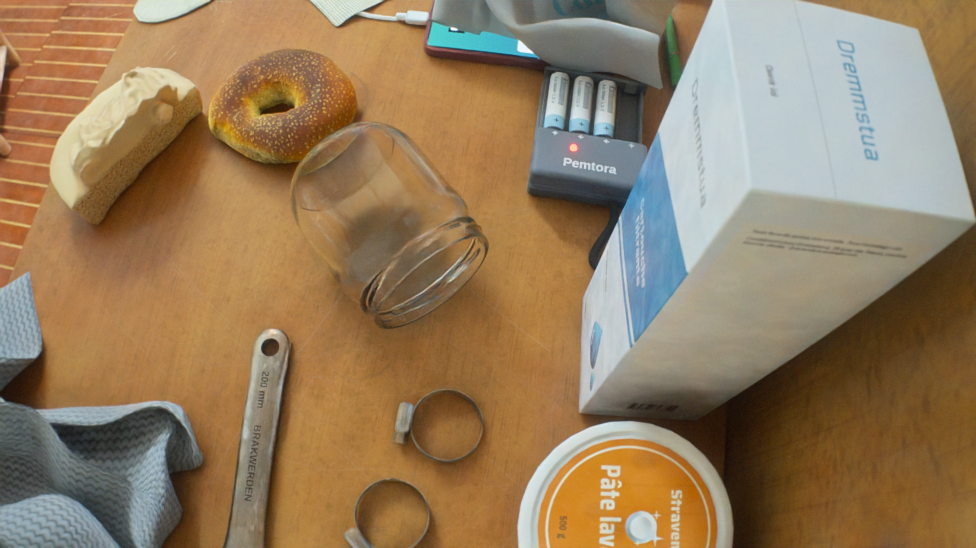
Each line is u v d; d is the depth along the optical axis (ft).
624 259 1.009
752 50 0.600
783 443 1.041
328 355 1.334
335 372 1.320
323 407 1.290
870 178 0.550
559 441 1.291
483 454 1.272
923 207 0.542
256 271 1.398
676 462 1.033
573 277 1.436
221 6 1.709
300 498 1.214
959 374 0.620
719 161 0.614
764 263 0.653
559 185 1.454
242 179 1.487
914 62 0.618
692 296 0.743
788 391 1.062
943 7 0.710
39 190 4.707
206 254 1.406
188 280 1.379
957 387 0.619
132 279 1.371
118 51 1.632
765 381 1.168
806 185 0.541
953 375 0.630
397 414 1.262
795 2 0.636
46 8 5.531
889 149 0.565
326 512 1.207
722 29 0.624
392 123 1.571
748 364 0.957
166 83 1.394
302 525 1.193
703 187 0.657
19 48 5.312
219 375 1.300
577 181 1.431
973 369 0.596
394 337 1.358
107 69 1.606
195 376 1.295
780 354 0.909
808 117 0.572
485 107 1.605
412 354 1.346
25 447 1.132
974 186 0.635
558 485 1.010
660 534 0.985
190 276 1.383
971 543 0.534
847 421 0.848
